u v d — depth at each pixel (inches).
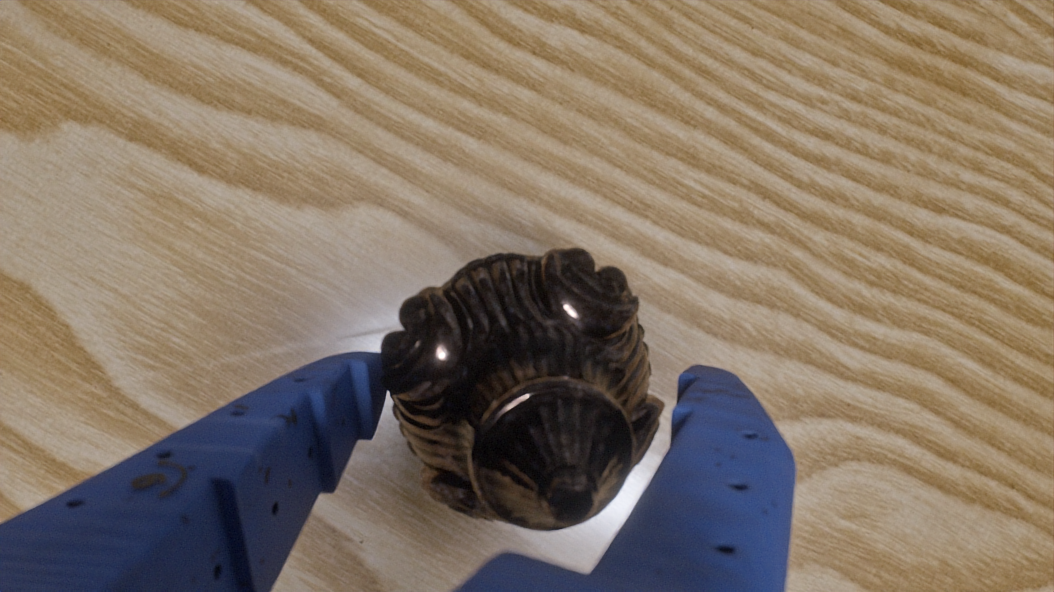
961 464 8.44
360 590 8.39
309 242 8.52
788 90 8.58
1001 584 8.40
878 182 8.54
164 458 3.25
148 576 2.67
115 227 8.52
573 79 8.58
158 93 8.57
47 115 8.56
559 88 8.58
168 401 8.45
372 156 8.55
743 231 8.52
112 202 8.53
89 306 8.49
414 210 8.53
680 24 8.60
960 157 8.56
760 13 8.61
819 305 8.50
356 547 8.40
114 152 8.55
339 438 4.06
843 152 8.56
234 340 8.48
